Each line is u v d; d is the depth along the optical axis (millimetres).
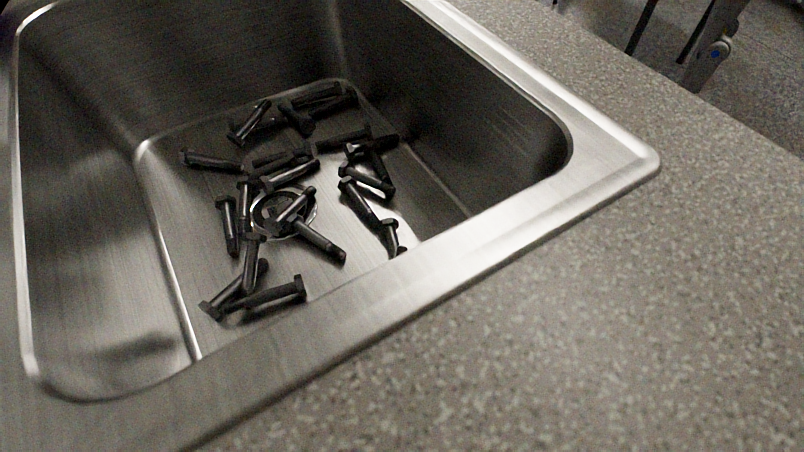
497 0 405
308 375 176
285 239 428
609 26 2260
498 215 234
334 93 566
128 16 421
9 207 227
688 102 311
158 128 514
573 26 377
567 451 164
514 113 326
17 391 169
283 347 184
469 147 403
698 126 293
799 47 2209
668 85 324
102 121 450
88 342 225
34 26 369
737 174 265
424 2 392
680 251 226
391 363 184
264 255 416
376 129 539
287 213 429
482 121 367
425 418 170
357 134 510
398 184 480
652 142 281
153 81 475
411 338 191
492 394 177
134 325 284
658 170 261
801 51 2183
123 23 422
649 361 188
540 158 321
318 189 472
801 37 2283
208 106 531
